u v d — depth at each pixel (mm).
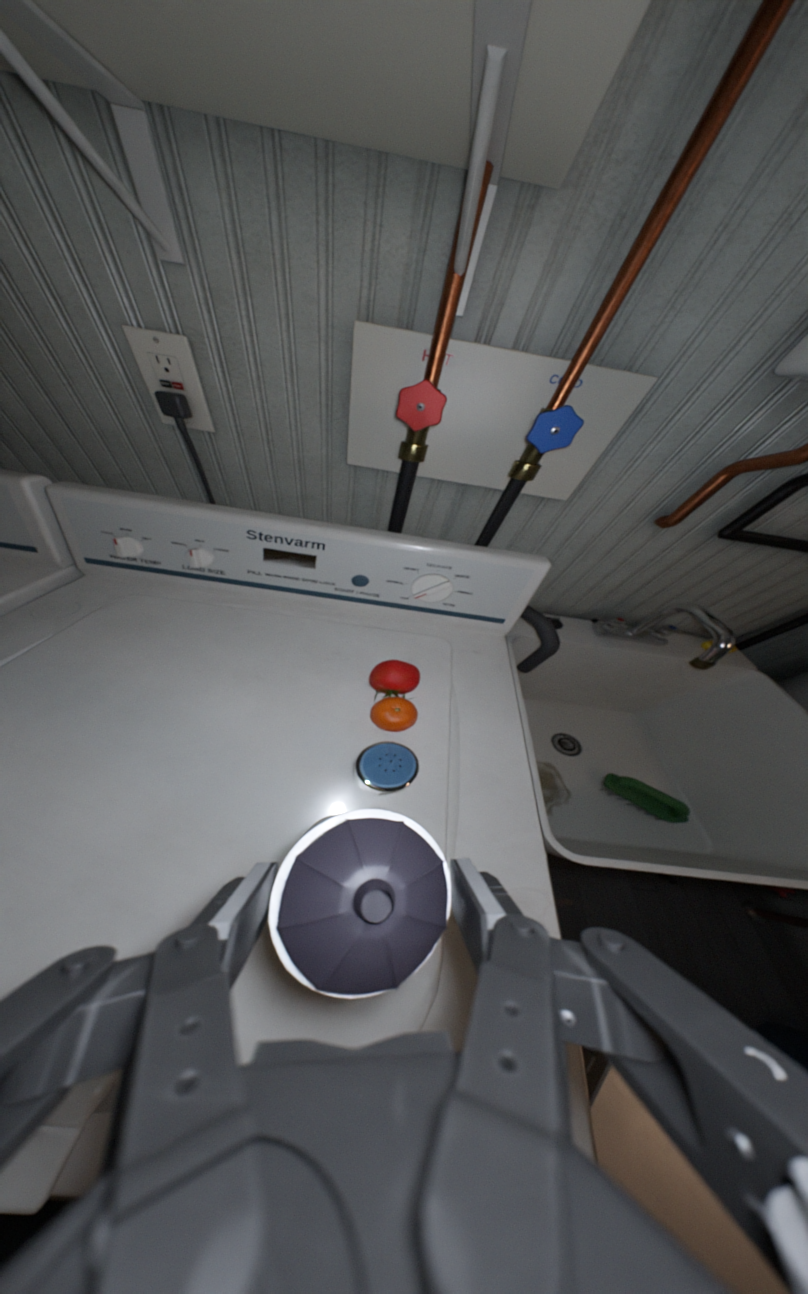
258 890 93
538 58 156
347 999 193
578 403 352
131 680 349
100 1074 57
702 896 945
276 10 155
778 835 532
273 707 348
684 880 972
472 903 89
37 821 240
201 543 441
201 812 260
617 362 331
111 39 187
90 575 490
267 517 423
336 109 208
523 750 355
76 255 303
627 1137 224
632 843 595
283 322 330
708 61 202
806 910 873
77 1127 141
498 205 256
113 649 379
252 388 384
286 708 349
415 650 456
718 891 962
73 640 382
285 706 351
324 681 387
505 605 478
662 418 370
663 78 208
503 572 445
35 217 285
